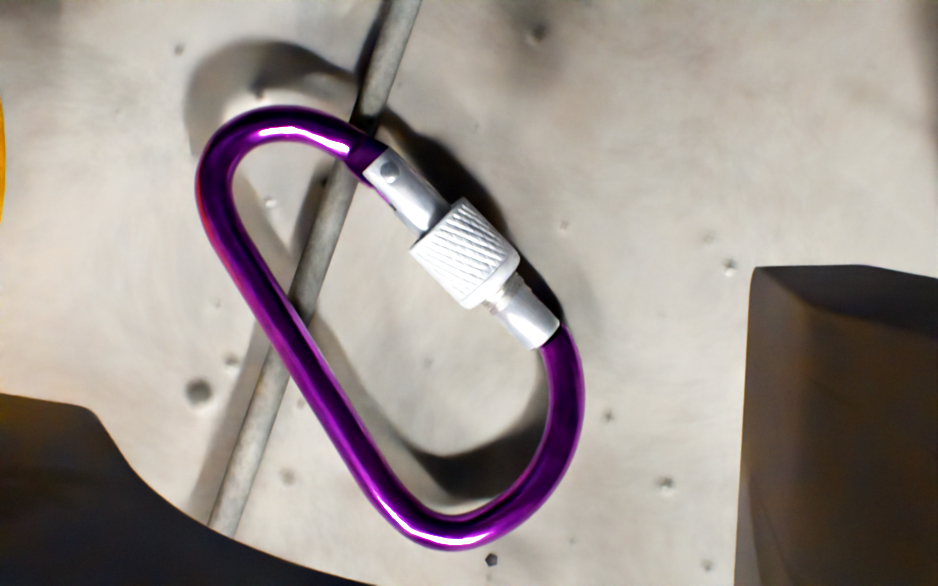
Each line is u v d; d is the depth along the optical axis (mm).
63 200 250
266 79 252
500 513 243
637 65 254
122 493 92
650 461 253
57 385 250
